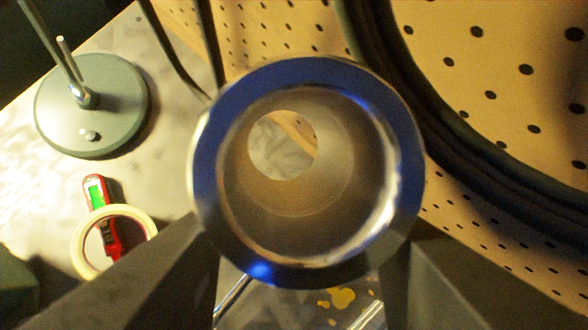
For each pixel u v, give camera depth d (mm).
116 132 543
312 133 410
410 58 138
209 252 122
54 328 61
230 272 521
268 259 95
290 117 422
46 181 541
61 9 641
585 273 236
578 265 234
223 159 93
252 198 142
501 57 159
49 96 552
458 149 145
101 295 72
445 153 142
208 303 120
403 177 94
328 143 194
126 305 67
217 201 93
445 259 85
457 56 176
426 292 86
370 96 92
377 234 96
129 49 596
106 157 553
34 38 640
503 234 273
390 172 99
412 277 96
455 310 71
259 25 302
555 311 63
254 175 199
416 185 95
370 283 525
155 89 581
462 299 68
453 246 93
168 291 82
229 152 105
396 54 136
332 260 96
